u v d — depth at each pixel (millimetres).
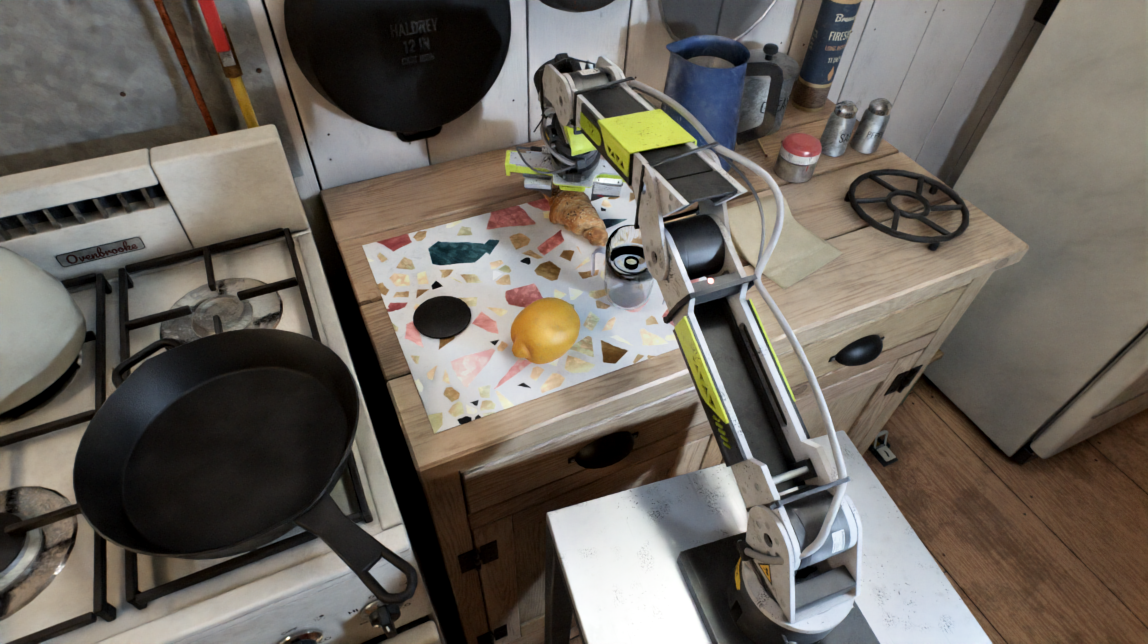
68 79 793
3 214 769
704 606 613
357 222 984
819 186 1070
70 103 812
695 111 990
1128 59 1237
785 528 510
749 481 548
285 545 621
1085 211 1385
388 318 857
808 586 538
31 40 752
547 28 1007
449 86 940
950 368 1825
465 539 929
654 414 902
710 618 606
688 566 638
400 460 1659
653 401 875
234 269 904
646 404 878
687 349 586
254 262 914
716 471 724
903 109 1514
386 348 824
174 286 880
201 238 894
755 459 538
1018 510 1685
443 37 883
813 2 1188
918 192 1031
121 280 846
